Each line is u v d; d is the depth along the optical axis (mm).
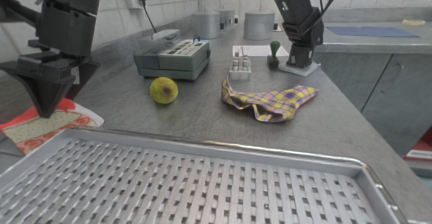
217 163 188
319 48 756
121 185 170
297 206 147
